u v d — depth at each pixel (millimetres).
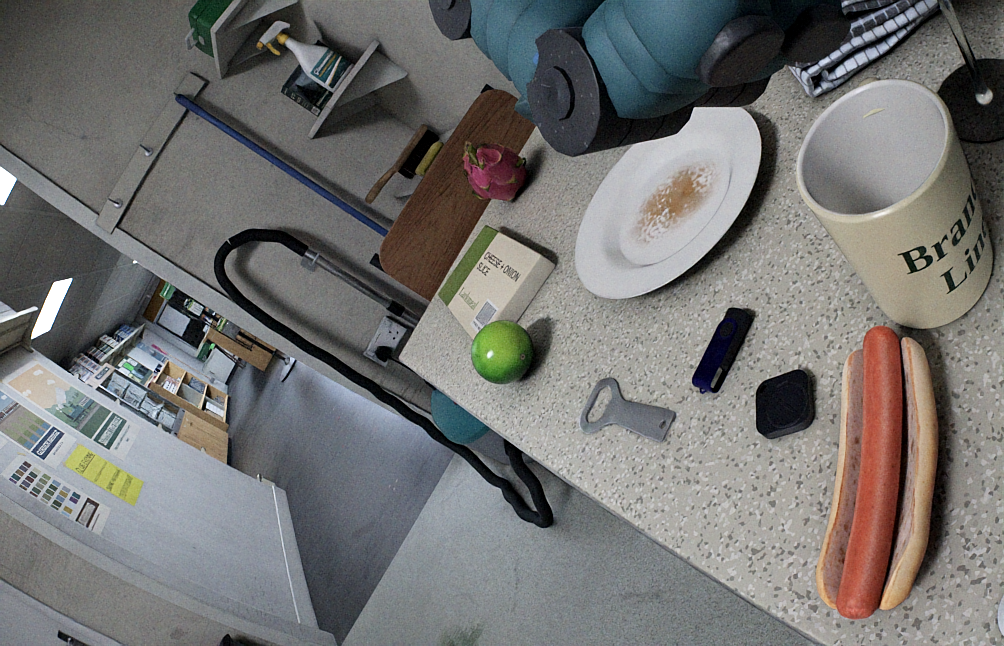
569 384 450
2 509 1353
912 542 156
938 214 167
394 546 2050
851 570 166
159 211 1548
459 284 694
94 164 1433
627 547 1204
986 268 189
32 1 1224
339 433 3253
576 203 604
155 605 1635
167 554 1990
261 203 1683
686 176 453
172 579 1710
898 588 151
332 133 1747
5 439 1772
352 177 1794
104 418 2724
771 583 227
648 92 51
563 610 1241
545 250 606
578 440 405
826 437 245
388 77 1417
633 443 359
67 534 1481
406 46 1298
